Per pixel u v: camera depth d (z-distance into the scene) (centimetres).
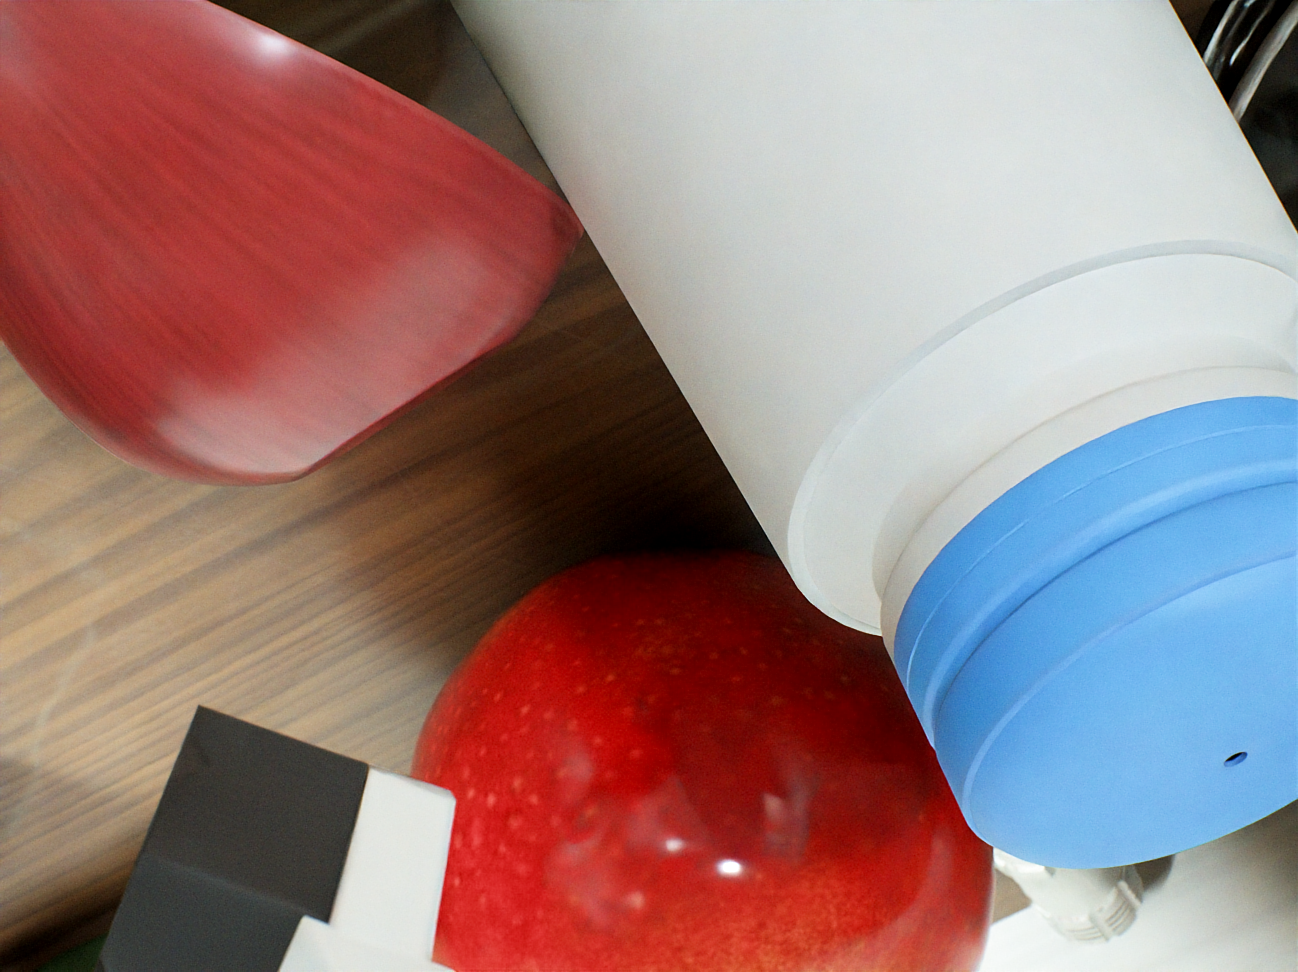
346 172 18.5
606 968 25.6
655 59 17.1
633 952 25.5
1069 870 39.2
